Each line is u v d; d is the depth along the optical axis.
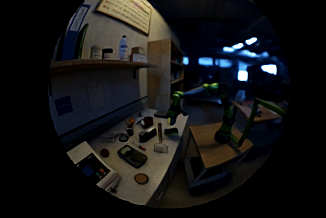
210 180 0.486
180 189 0.487
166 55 1.065
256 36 2.047
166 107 1.193
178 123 0.786
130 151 0.379
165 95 1.166
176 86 2.115
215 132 0.721
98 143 0.377
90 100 0.446
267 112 0.589
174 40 2.353
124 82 0.814
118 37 0.630
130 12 0.636
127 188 0.134
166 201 0.267
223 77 5.773
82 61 0.215
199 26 3.282
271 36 0.946
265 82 3.849
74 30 0.112
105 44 0.517
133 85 0.954
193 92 0.528
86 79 0.410
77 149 0.137
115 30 0.567
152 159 0.371
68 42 0.109
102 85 0.557
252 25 1.009
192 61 9.198
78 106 0.339
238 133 0.604
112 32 0.544
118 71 0.721
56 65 0.079
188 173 0.690
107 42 0.530
